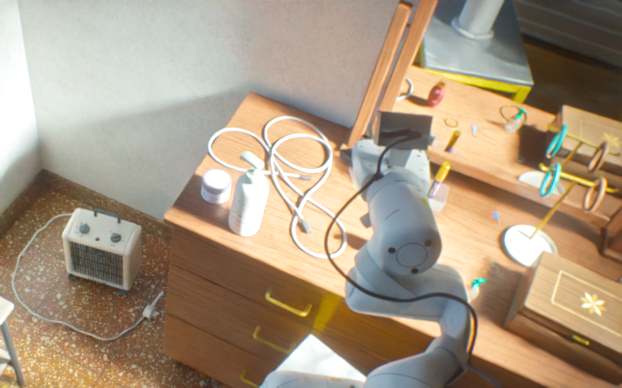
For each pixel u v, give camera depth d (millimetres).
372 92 1398
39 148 2346
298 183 1480
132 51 1792
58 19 1840
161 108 1899
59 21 1844
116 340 2106
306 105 1638
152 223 2321
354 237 1392
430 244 738
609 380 1198
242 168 1502
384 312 801
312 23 1464
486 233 1413
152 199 2240
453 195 1477
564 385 1196
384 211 784
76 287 2222
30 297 2191
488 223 1430
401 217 754
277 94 1657
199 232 1387
